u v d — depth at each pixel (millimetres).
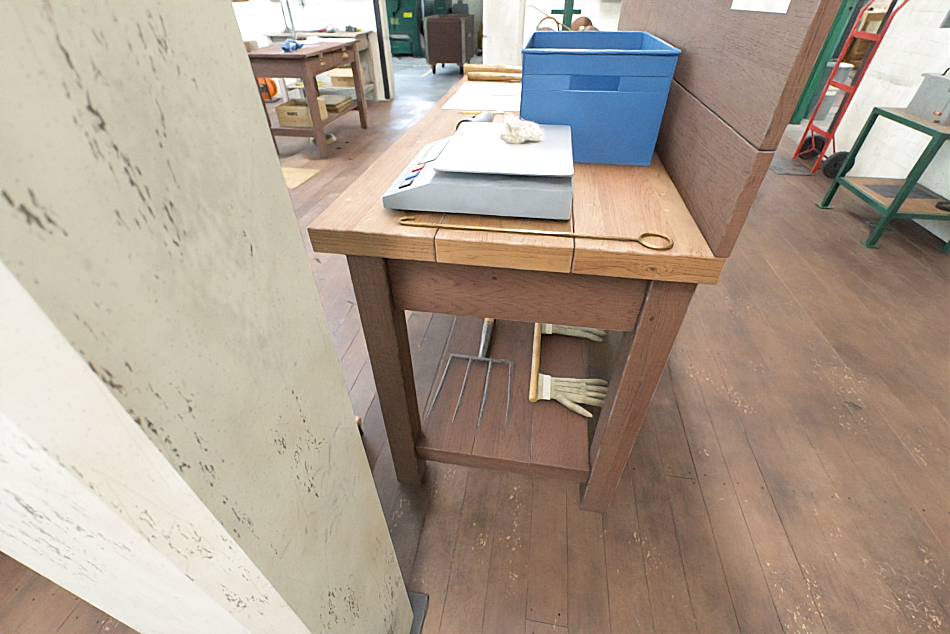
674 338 772
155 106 215
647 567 1089
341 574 522
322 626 481
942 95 2106
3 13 152
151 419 230
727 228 589
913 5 2804
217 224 264
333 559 494
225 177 267
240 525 316
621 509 1209
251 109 284
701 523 1176
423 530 1168
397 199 728
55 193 174
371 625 667
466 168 683
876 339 1773
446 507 1218
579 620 999
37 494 243
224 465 292
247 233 292
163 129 220
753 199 559
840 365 1655
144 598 369
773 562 1096
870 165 3039
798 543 1132
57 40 169
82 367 193
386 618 752
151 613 406
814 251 2354
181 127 231
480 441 1162
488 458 1127
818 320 1875
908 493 1239
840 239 2461
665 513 1199
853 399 1520
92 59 183
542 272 748
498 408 1252
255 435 323
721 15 680
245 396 307
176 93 226
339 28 5139
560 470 1107
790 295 2027
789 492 1245
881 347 1734
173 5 219
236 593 343
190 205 242
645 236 672
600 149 926
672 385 1580
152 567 300
